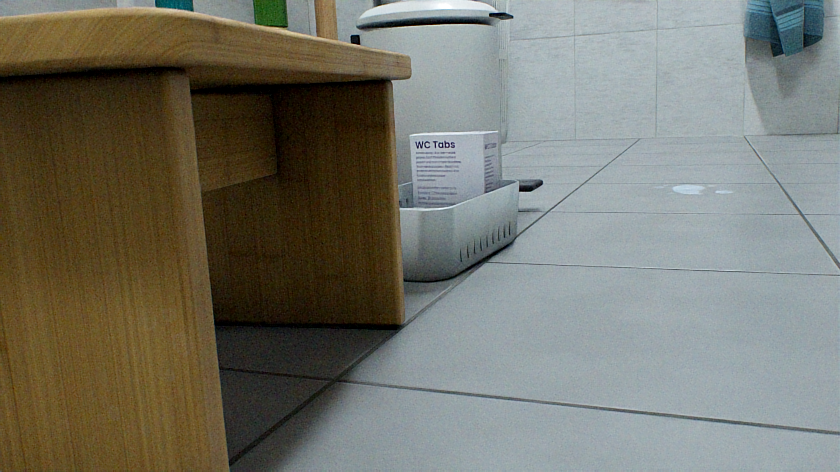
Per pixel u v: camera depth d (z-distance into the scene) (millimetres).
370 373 423
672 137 2281
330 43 334
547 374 409
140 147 232
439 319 520
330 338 490
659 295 554
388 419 361
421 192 776
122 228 239
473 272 655
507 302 555
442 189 763
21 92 238
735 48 2173
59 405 258
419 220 610
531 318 512
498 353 446
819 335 450
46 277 249
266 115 478
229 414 376
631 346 447
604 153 1835
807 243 707
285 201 500
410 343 472
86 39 207
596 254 703
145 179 234
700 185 1157
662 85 2265
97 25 206
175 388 246
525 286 598
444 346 463
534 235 813
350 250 496
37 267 249
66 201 242
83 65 211
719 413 350
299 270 507
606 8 2282
